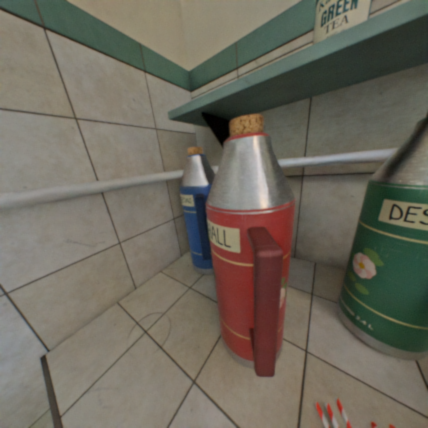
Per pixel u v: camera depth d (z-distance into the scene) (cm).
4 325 27.2
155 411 22.6
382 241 22.3
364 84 32.1
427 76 27.6
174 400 23.4
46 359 30.8
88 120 33.3
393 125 31.7
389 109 31.3
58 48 28.4
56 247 31.6
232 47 43.5
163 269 54.4
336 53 21.4
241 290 20.3
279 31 36.8
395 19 17.6
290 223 18.2
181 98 52.7
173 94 49.9
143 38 41.0
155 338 32.4
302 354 27.2
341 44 20.5
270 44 38.6
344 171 38.5
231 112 42.1
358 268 26.4
